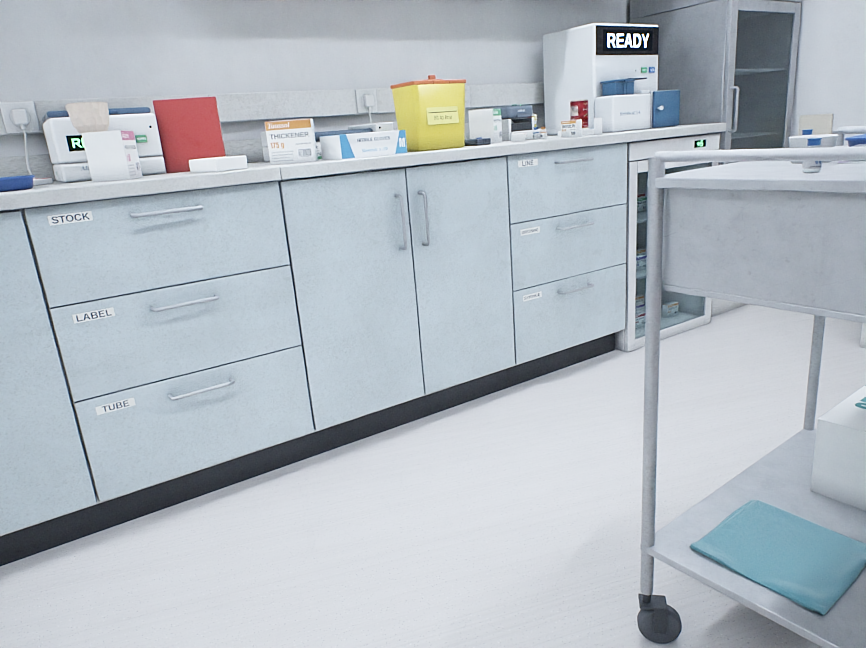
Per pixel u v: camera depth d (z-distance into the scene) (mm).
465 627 1296
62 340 1529
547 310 2407
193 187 1605
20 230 1439
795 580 1047
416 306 2075
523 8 2794
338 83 2399
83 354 1561
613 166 2448
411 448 2044
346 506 1751
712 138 2749
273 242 1768
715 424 2047
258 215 1730
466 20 2648
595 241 2476
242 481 1923
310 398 1937
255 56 2215
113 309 1577
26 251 1453
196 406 1740
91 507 1699
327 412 1970
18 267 1451
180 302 1663
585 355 2665
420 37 2548
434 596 1388
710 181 905
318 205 1819
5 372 1478
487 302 2236
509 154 2136
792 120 3137
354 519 1689
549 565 1457
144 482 1704
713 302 3085
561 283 2419
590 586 1382
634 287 2660
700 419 2088
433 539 1582
